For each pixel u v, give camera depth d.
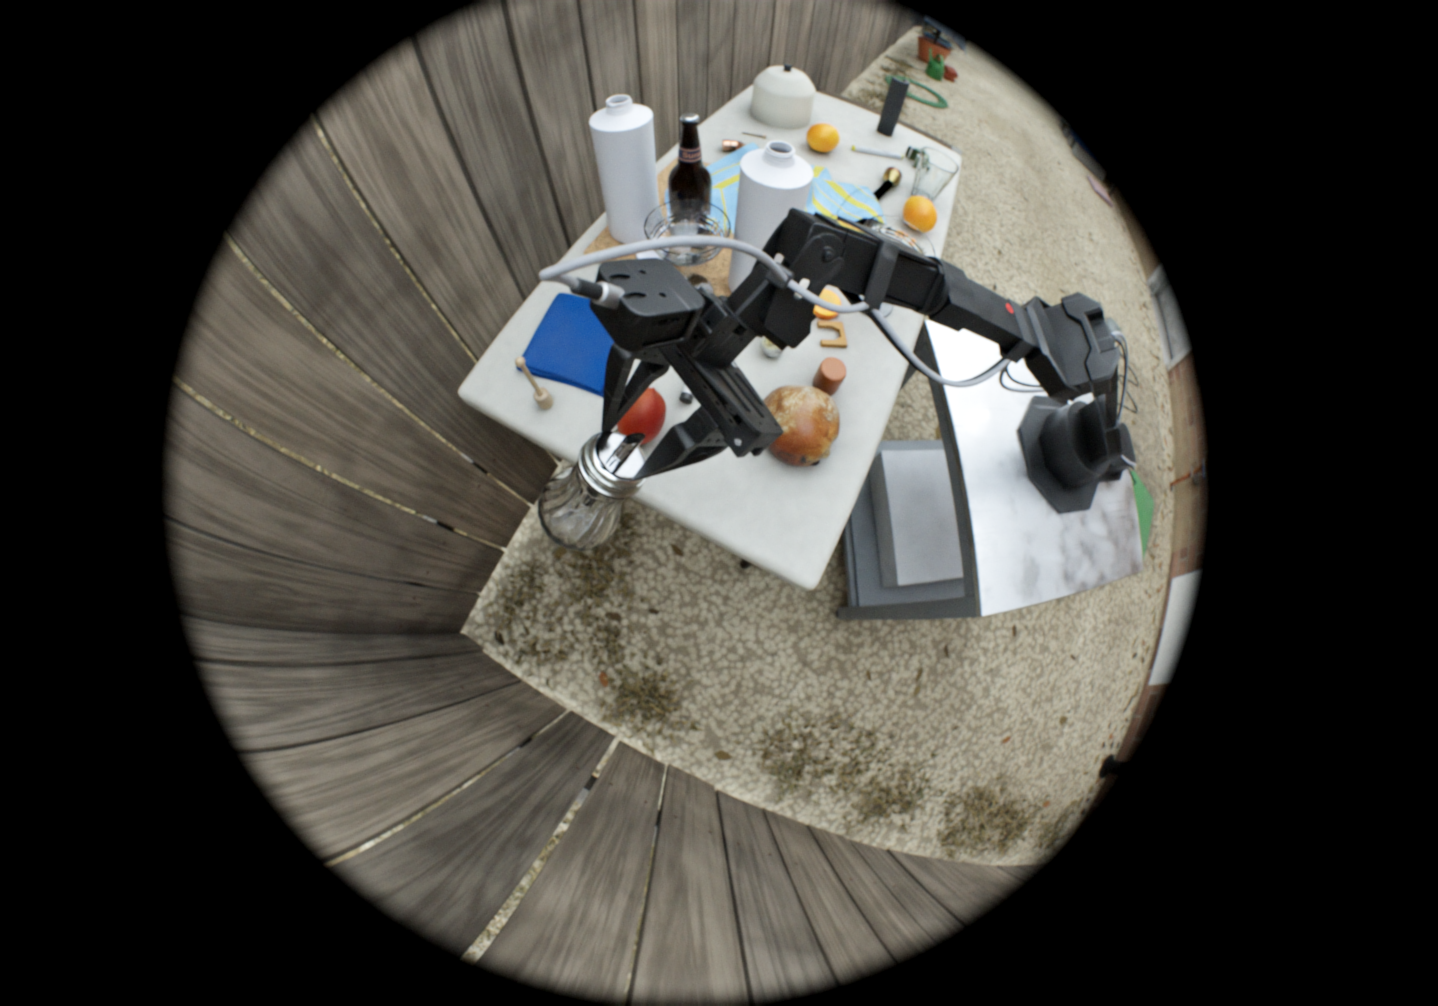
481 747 0.644
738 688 1.166
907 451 1.078
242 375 0.319
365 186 0.354
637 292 0.214
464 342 0.698
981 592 0.545
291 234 0.296
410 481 0.720
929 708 1.129
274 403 0.385
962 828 0.995
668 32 0.591
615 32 0.496
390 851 0.277
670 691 1.145
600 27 0.462
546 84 0.485
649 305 0.211
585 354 0.597
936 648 1.178
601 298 0.202
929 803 1.038
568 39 0.439
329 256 0.367
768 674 1.175
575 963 0.248
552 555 1.269
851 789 1.071
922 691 1.145
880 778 1.076
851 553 1.126
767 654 1.190
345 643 0.638
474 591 1.156
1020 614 1.192
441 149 0.419
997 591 0.545
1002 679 1.138
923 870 0.806
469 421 0.814
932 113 2.001
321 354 0.429
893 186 0.709
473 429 0.838
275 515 0.447
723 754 1.112
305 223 0.307
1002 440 0.607
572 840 0.516
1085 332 0.299
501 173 0.546
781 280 0.245
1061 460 0.547
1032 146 2.046
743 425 0.285
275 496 0.438
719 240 0.185
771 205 0.436
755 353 0.602
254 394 0.348
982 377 0.313
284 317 0.347
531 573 1.254
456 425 0.781
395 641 0.809
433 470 0.771
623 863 0.513
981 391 0.630
